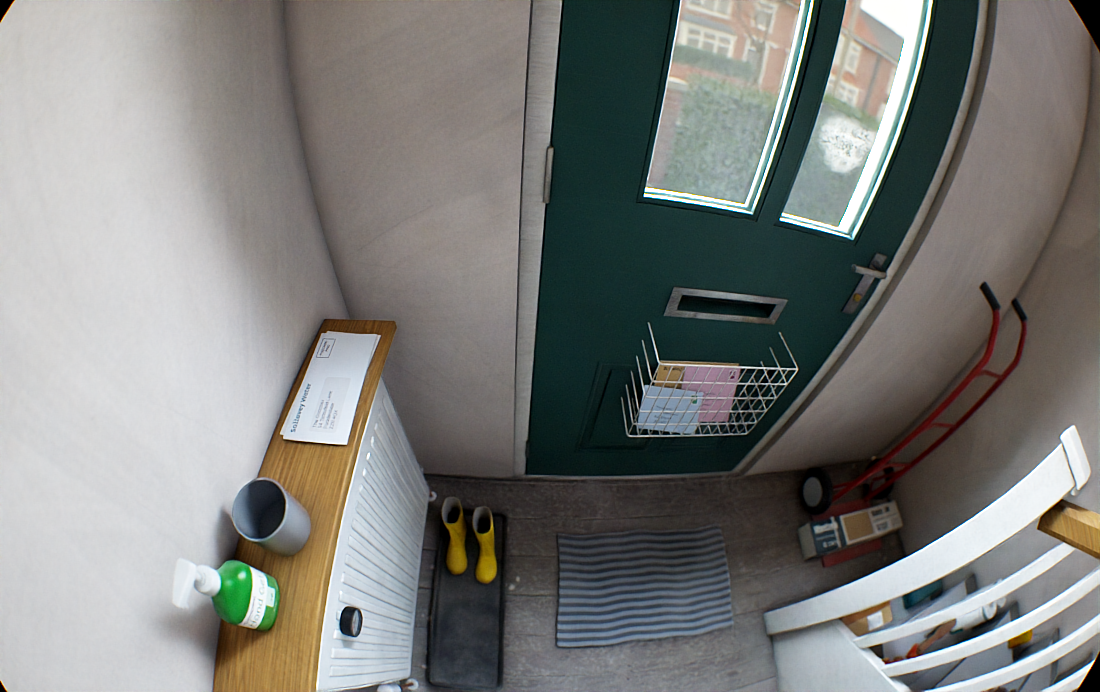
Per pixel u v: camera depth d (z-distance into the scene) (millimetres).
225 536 363
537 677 938
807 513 1330
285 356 550
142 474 239
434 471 1355
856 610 648
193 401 334
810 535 1183
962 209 511
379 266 706
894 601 841
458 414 1073
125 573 179
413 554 964
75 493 142
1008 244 531
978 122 344
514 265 712
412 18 387
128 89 153
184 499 299
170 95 213
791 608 920
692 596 1124
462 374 944
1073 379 362
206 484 344
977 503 772
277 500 431
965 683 213
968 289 679
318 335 650
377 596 655
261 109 382
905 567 538
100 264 184
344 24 377
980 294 684
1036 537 403
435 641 986
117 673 104
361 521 628
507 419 1089
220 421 385
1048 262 468
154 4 123
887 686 431
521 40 424
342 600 500
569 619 1071
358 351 624
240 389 431
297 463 481
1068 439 175
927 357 906
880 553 1158
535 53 459
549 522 1313
